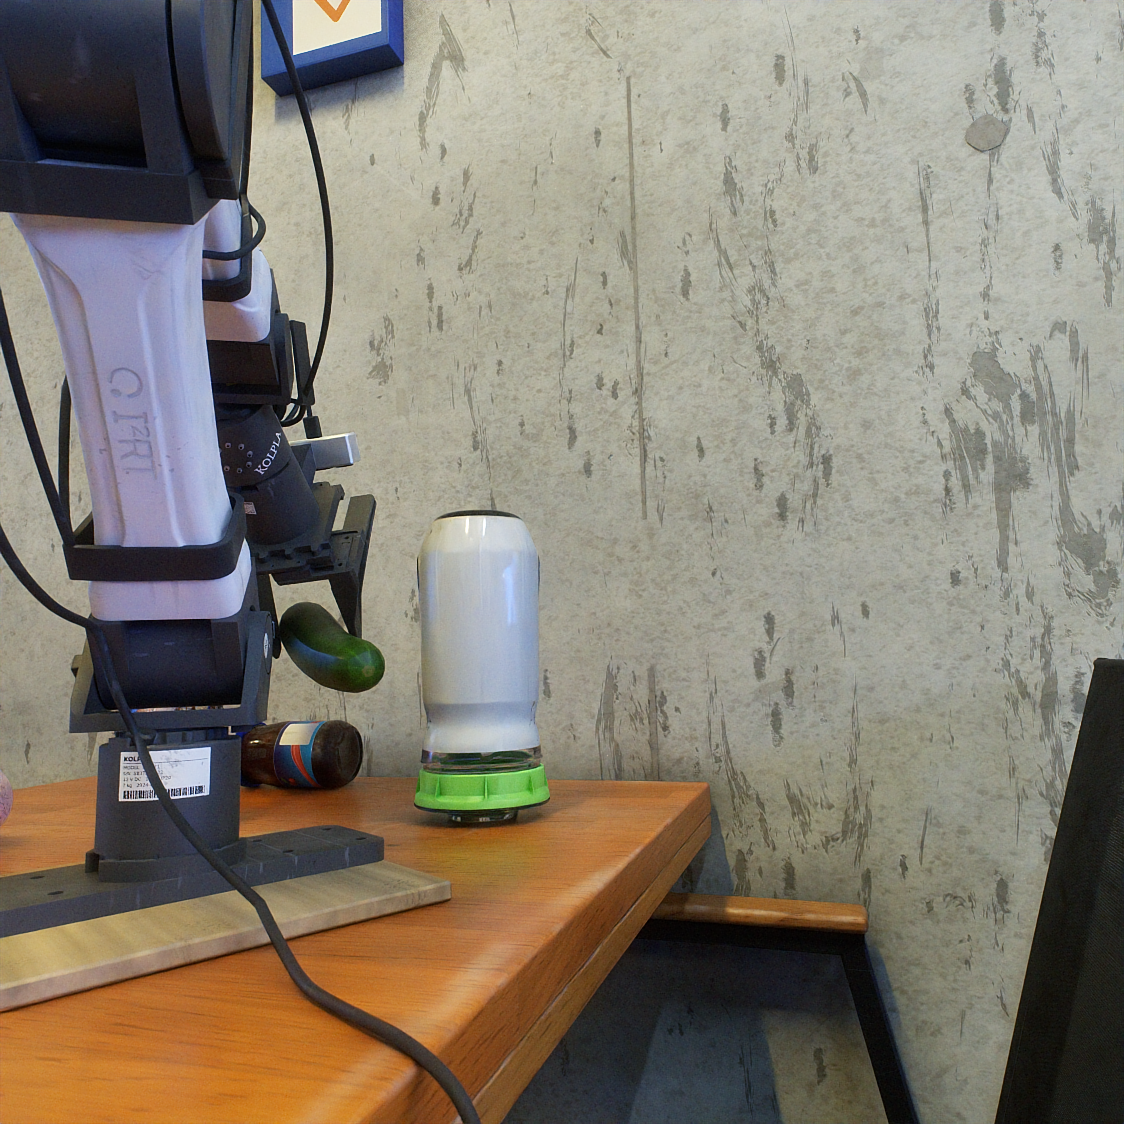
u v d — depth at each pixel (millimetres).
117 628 404
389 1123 227
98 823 400
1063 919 575
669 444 820
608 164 869
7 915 348
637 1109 768
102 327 341
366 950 339
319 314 961
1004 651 714
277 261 986
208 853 344
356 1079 235
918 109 780
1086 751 601
